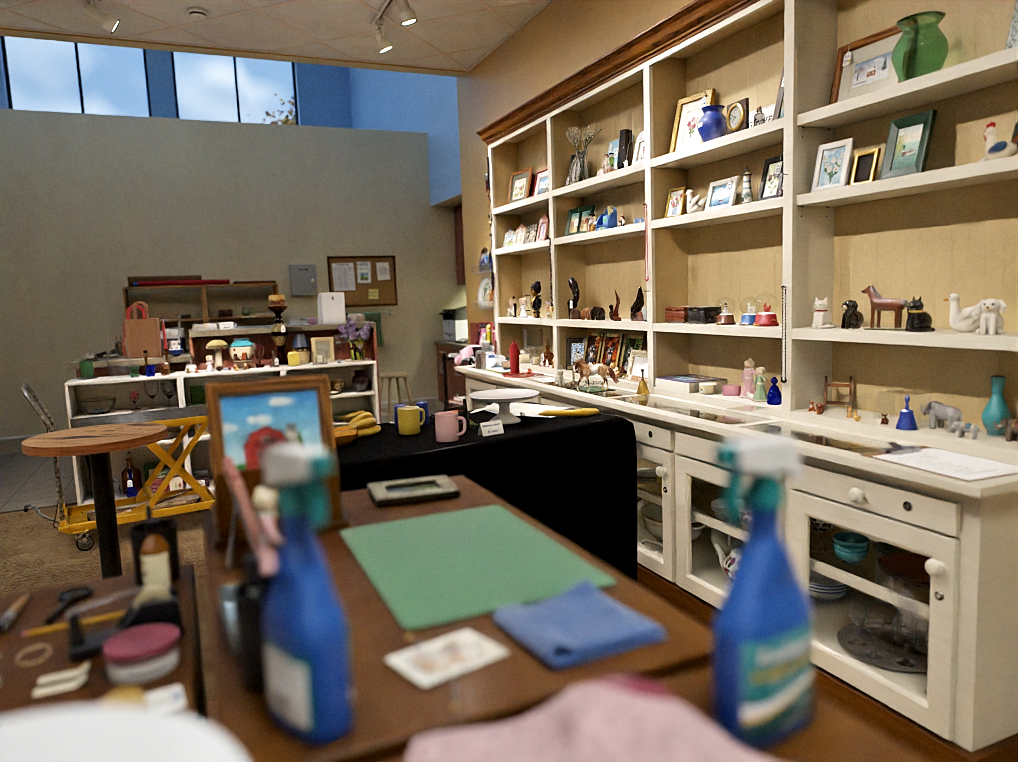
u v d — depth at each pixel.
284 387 1.284
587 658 0.796
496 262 4.829
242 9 4.228
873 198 2.331
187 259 6.872
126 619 1.114
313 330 5.274
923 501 1.815
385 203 7.572
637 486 3.125
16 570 3.539
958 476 1.723
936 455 1.934
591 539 2.820
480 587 1.000
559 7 4.199
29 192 6.327
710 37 2.931
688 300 3.315
